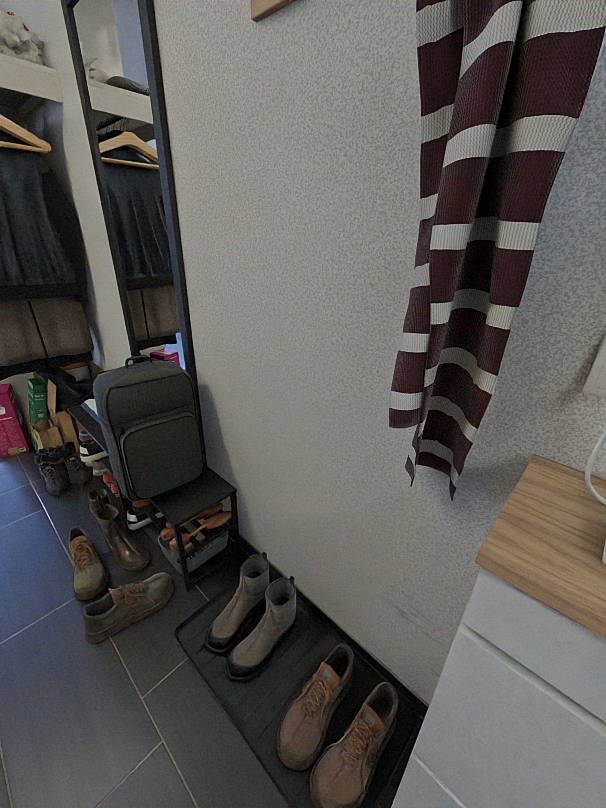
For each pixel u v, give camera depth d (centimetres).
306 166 70.7
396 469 78.2
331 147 65.6
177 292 118.4
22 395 215.5
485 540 39.5
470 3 39.0
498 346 48.1
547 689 38.9
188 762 88.4
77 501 173.1
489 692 44.2
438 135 46.5
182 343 127.2
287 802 80.6
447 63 43.2
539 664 38.0
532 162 38.7
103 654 110.6
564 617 34.5
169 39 87.1
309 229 74.9
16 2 142.6
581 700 35.9
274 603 115.8
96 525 159.2
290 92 68.1
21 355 171.8
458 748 51.5
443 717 51.8
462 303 54.5
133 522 151.7
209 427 137.5
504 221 42.5
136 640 114.6
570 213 45.2
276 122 72.5
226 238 95.1
